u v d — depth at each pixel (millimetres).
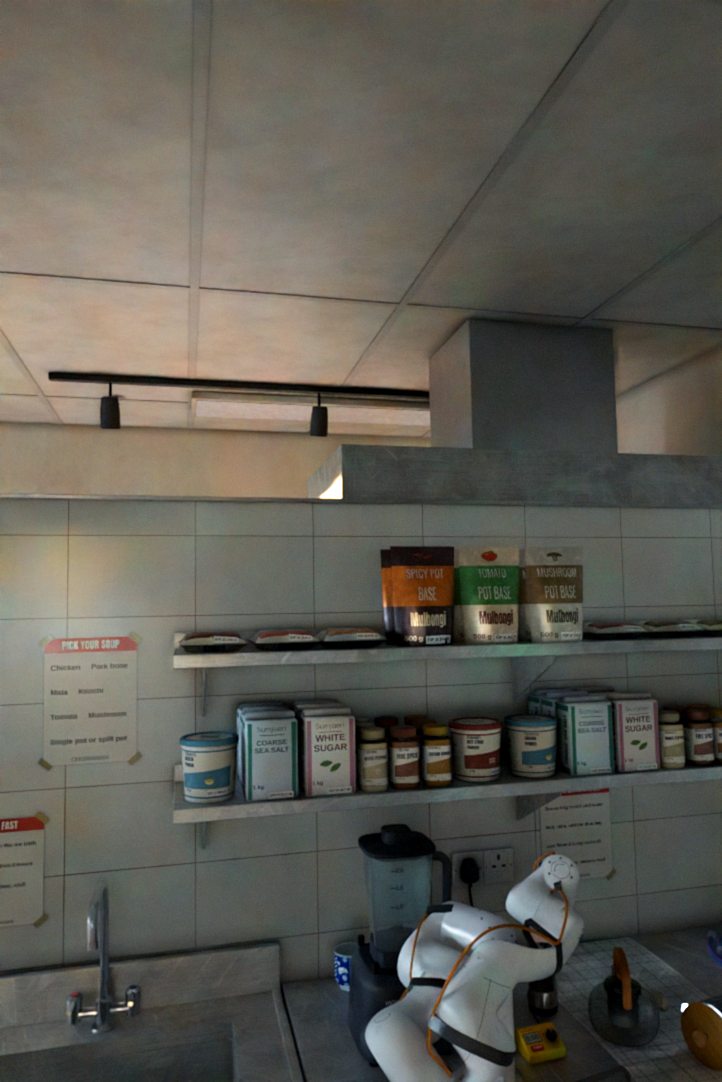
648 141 1467
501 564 1836
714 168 1563
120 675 1833
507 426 2350
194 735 1702
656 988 1790
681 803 2163
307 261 1950
